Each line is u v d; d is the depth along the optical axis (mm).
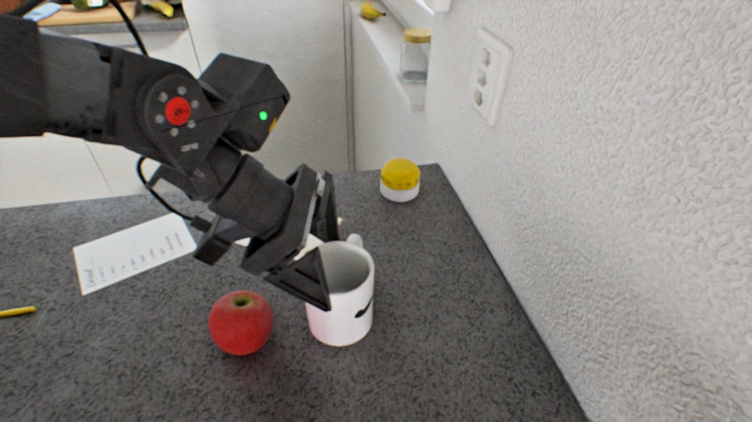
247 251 378
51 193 1833
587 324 398
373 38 1128
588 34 349
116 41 1497
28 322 487
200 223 405
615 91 327
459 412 414
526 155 469
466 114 622
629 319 342
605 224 356
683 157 275
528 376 445
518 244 513
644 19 292
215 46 1577
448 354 464
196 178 297
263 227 359
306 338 477
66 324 486
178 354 458
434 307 514
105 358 453
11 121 195
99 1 1469
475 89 559
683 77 268
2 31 182
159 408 412
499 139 528
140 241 596
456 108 658
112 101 234
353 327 452
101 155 1766
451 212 660
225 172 330
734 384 260
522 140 473
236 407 414
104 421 401
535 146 449
